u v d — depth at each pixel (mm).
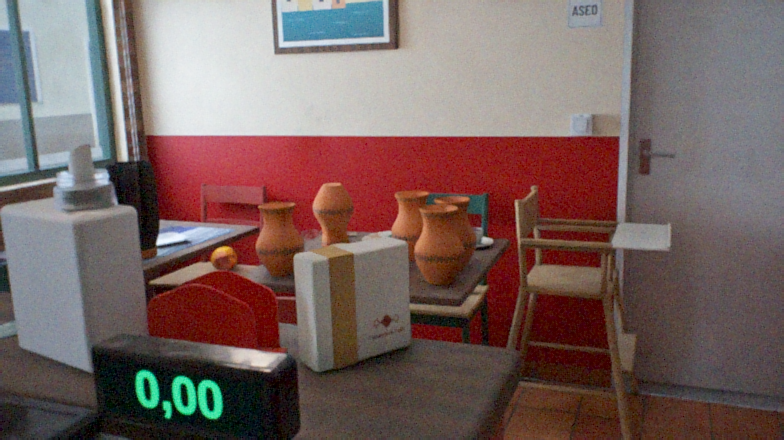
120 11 3510
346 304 726
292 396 492
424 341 800
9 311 951
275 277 2279
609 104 2887
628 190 3003
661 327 3096
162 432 643
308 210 3493
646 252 3056
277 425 479
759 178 2841
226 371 484
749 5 2735
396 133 3246
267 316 771
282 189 3523
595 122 2921
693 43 2831
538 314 3172
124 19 3510
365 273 735
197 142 3651
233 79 3501
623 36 2822
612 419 2847
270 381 472
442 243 2088
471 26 3027
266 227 2245
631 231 2739
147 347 519
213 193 3594
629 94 2853
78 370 748
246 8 3398
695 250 2982
